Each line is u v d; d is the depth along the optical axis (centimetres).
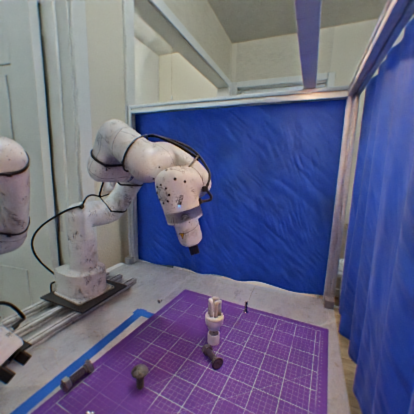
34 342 56.2
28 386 46.8
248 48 236.5
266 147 83.8
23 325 61.1
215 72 206.7
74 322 66.0
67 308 71.0
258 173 86.6
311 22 39.2
